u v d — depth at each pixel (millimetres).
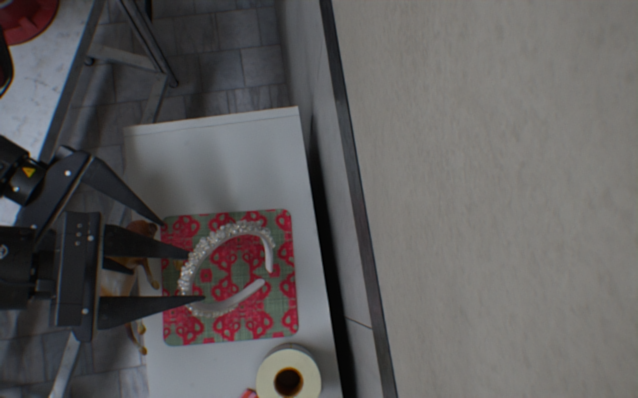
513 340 250
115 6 1993
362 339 804
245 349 952
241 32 2004
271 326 959
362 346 816
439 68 298
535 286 220
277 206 997
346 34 578
